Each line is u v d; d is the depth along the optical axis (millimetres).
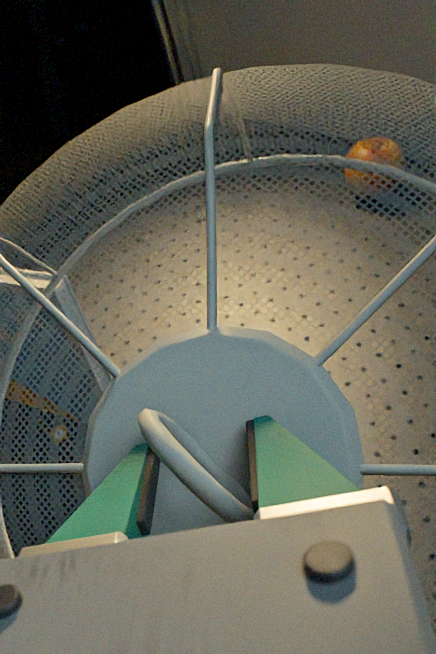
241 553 71
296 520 71
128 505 116
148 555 79
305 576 63
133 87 2639
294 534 69
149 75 2641
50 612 80
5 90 3058
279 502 94
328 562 61
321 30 587
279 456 106
